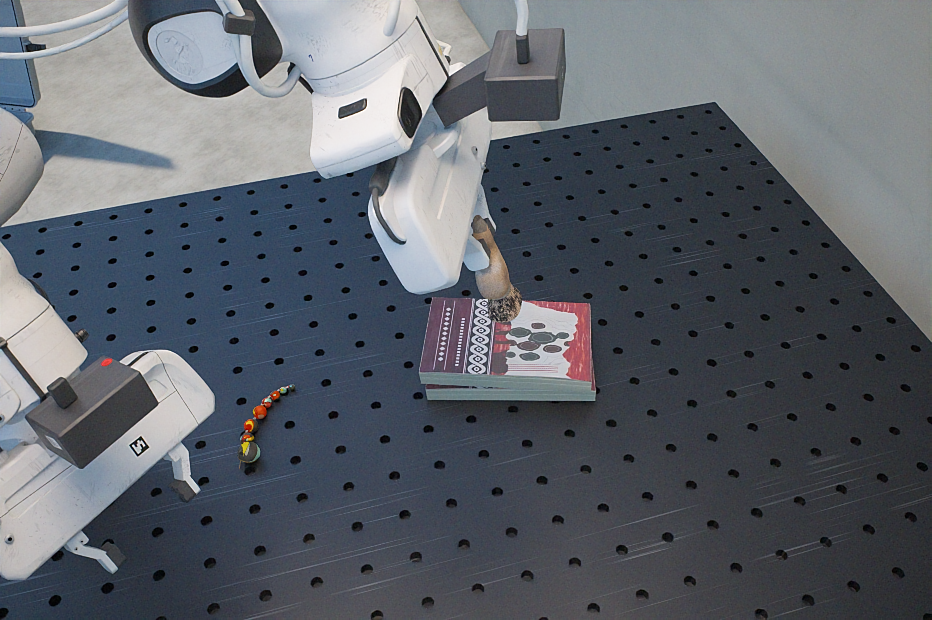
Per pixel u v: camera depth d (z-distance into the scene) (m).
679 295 1.134
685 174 1.321
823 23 1.303
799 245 1.200
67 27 0.587
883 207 1.264
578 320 1.047
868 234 1.310
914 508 0.901
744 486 0.925
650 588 0.844
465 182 0.625
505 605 0.834
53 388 0.541
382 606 0.836
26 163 0.791
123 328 1.108
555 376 0.978
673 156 1.355
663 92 1.857
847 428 0.976
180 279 1.173
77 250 1.219
